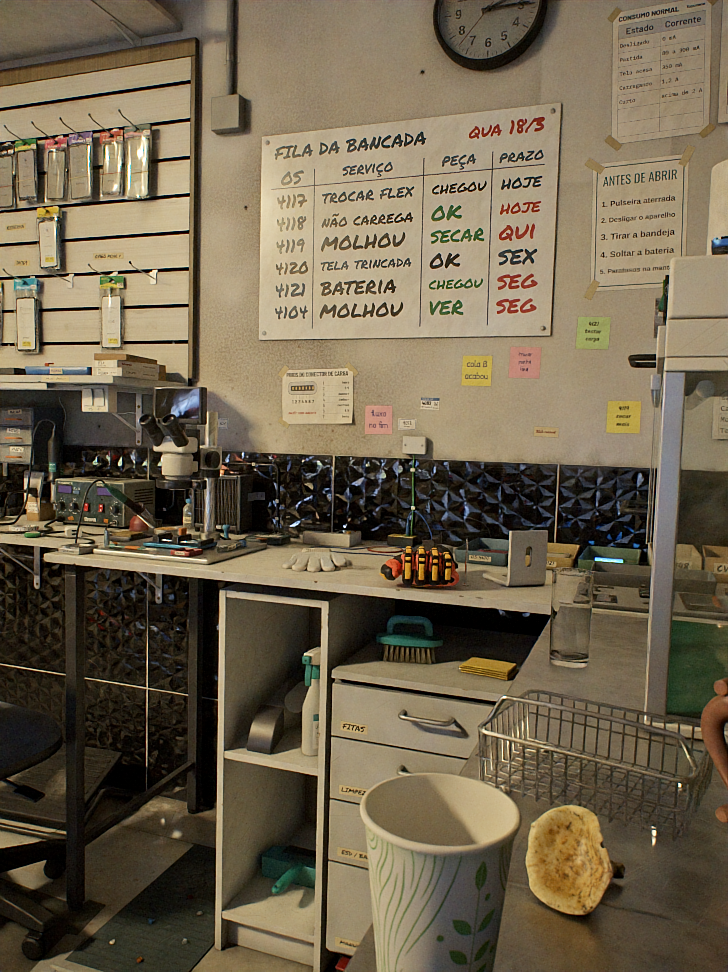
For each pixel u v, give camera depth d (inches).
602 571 66.02
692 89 70.64
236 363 88.59
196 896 75.68
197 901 74.89
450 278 79.26
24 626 101.49
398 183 80.48
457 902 14.33
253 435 88.44
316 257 84.13
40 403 98.59
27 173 94.65
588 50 73.57
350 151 82.03
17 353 98.39
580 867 19.97
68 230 94.49
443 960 14.54
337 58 82.12
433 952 14.52
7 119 96.55
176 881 78.06
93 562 68.17
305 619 81.26
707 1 69.84
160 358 91.19
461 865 14.20
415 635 64.77
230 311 88.42
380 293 81.91
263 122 85.50
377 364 82.80
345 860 62.84
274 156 85.05
